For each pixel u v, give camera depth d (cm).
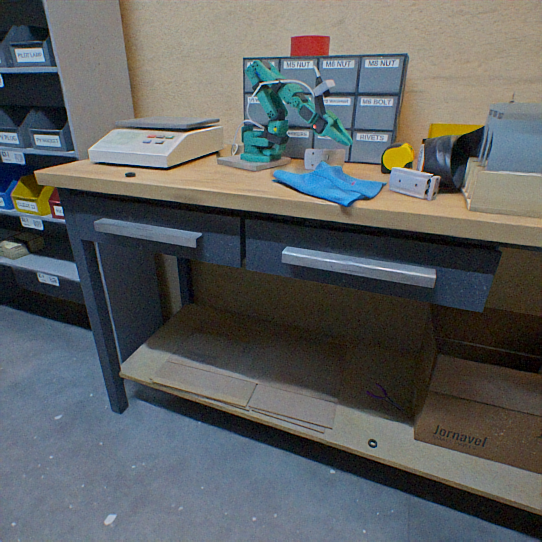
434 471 97.9
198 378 126.4
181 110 142.9
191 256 91.6
